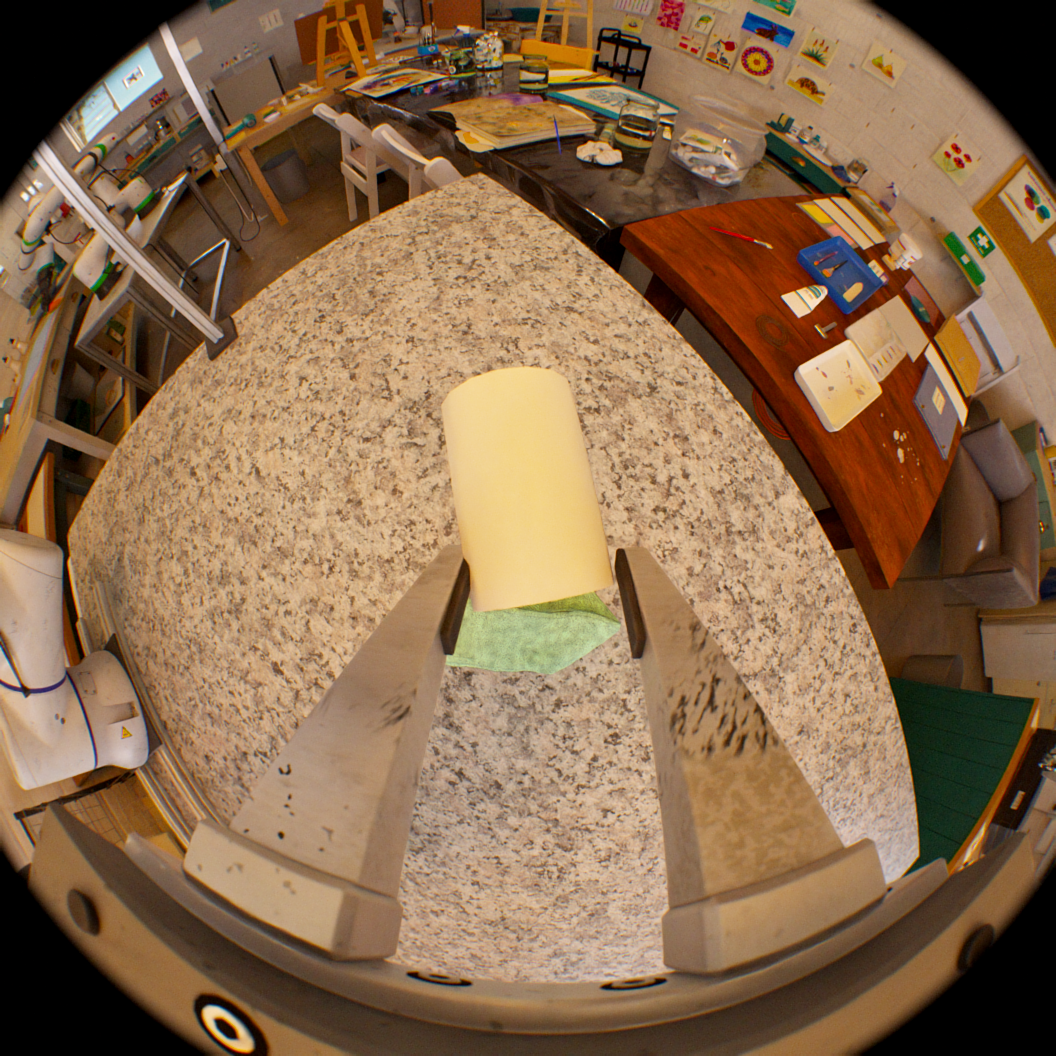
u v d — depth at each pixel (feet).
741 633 1.277
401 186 4.913
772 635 1.278
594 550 0.291
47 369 1.444
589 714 1.222
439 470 1.326
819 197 2.046
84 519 1.218
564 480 0.290
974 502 2.805
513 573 0.275
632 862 1.124
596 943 1.029
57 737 0.399
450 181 2.125
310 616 1.235
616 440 1.363
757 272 1.744
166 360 3.872
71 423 3.128
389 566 1.273
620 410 1.381
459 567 0.297
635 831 1.150
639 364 1.414
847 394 1.631
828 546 1.338
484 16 3.055
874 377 1.593
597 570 0.288
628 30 3.041
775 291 1.728
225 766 1.105
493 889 1.087
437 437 1.343
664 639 0.221
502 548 0.278
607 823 1.155
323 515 1.289
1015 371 2.240
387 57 2.971
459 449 0.304
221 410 1.338
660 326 1.448
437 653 0.232
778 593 1.302
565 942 1.030
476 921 1.046
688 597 1.290
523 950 1.014
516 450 0.284
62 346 1.708
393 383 1.370
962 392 1.793
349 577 1.261
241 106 2.312
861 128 1.983
